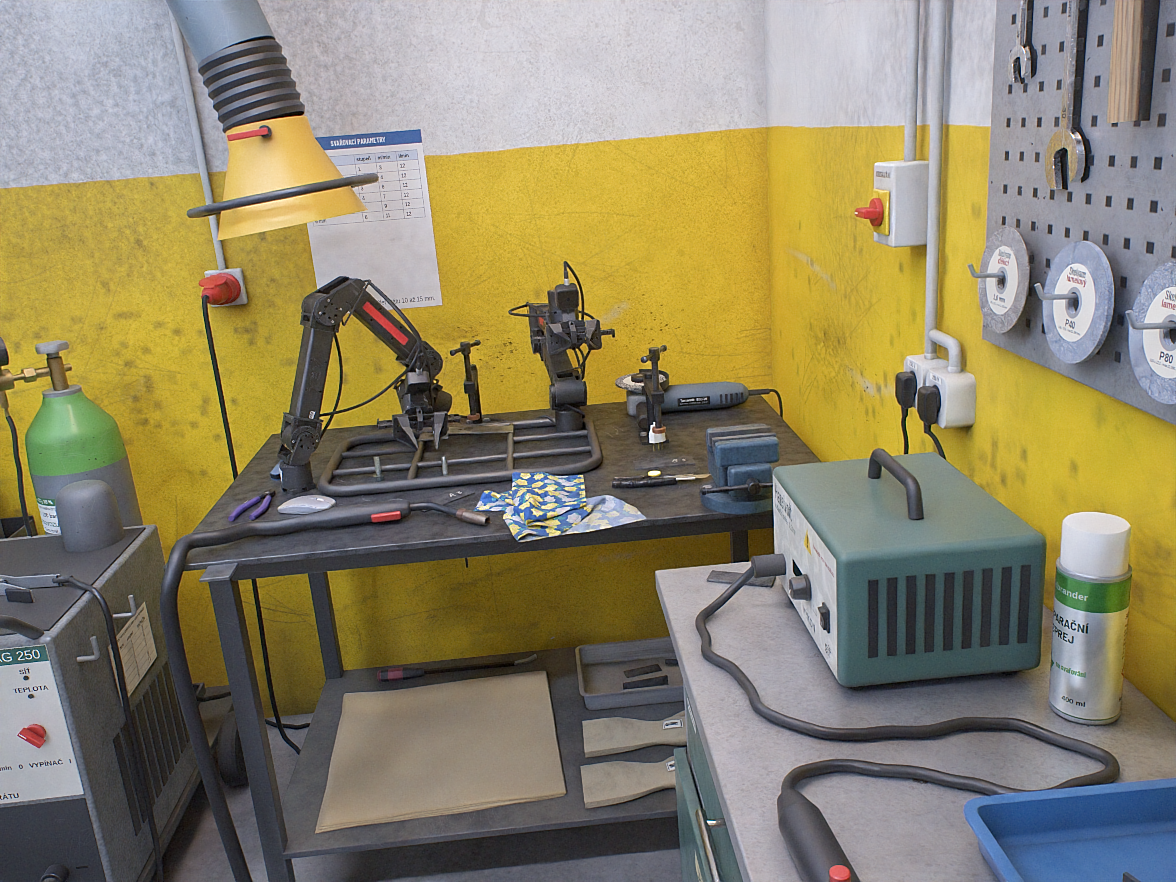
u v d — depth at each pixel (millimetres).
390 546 1770
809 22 2059
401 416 2088
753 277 2599
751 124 2489
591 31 2406
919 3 1469
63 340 2541
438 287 2557
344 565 1834
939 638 1091
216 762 2693
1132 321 904
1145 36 955
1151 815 881
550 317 2160
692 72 2446
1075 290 1065
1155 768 963
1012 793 882
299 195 1950
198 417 2617
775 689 1139
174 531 2703
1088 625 1002
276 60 2018
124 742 2027
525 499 1858
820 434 2260
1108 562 982
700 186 2525
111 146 2416
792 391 2477
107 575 2031
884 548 1066
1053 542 1248
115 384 2580
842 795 958
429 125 2445
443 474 2069
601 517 1807
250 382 2599
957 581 1072
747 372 2671
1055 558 1247
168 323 2544
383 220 2501
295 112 2142
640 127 2475
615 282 2581
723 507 1782
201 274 2514
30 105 2381
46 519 2339
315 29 2369
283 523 1841
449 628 2834
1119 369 1045
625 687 2437
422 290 2556
